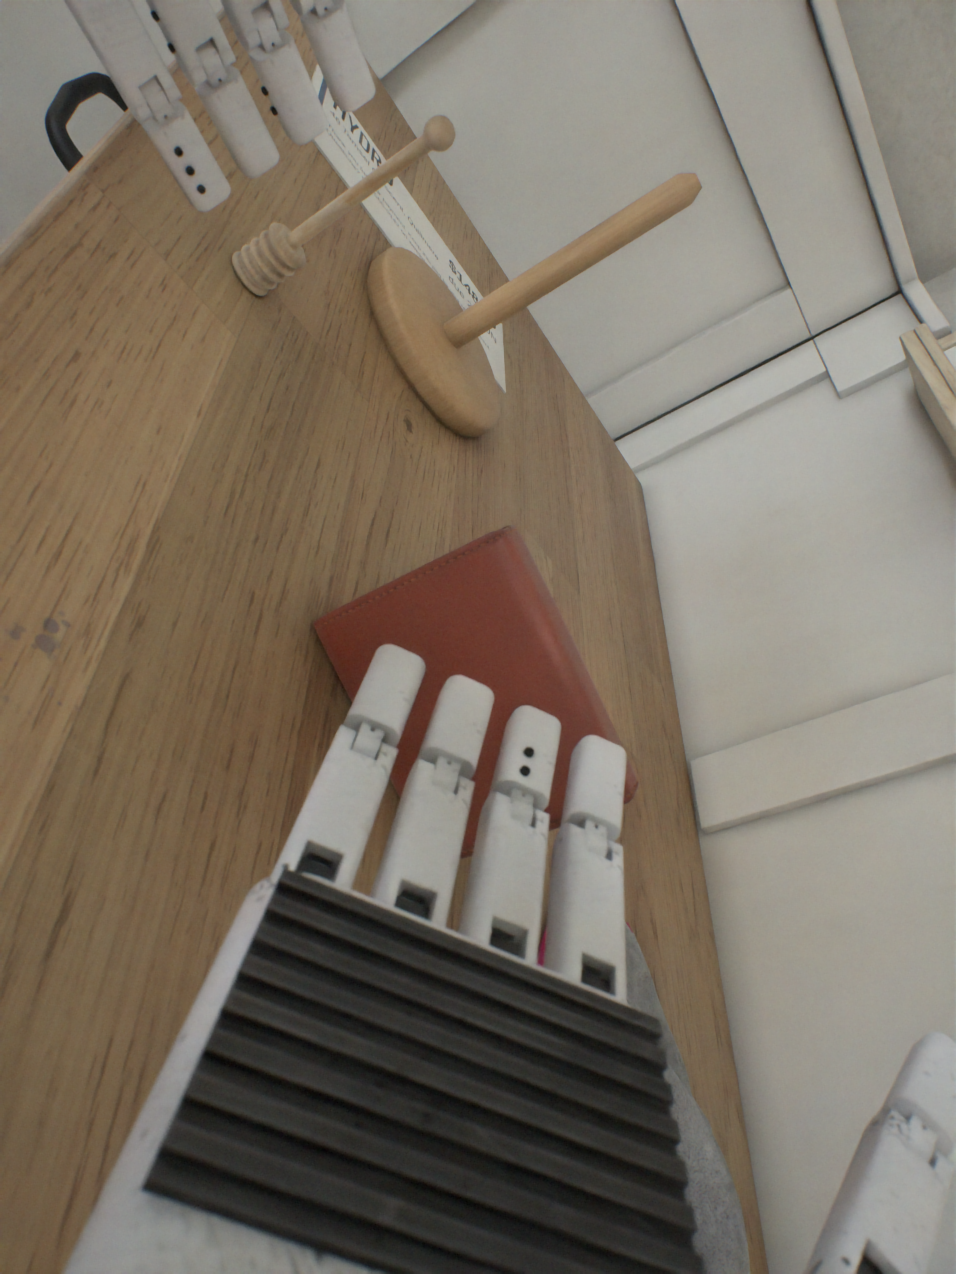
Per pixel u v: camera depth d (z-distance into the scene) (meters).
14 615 0.221
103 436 0.271
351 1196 0.102
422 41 0.719
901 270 0.838
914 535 0.701
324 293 0.443
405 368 0.485
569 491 0.691
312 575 0.341
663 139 0.779
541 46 0.728
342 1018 0.126
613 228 0.476
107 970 0.207
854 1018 0.521
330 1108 0.113
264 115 0.460
